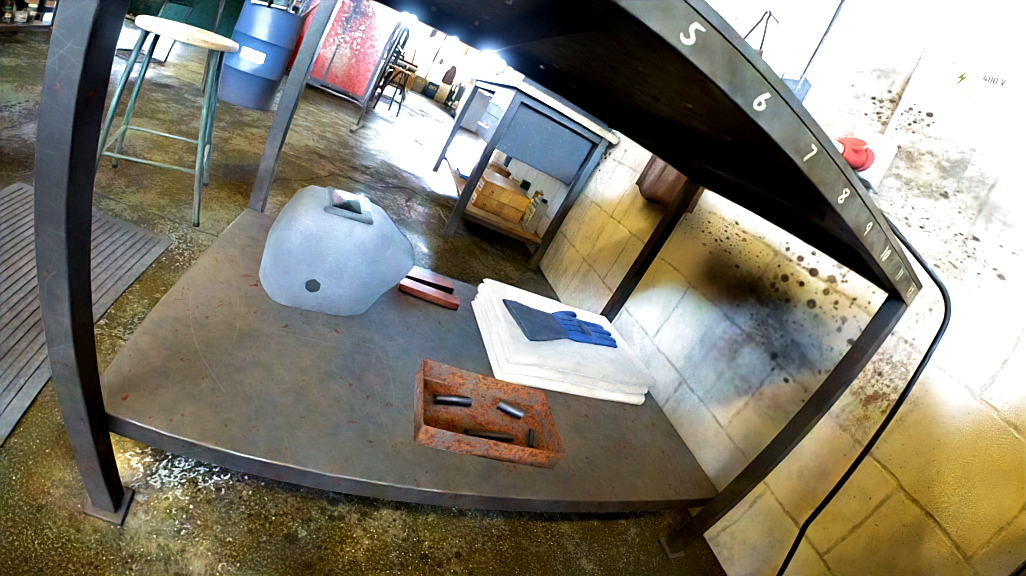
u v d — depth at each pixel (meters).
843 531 0.691
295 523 0.541
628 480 0.765
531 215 2.256
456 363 0.835
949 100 0.700
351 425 0.557
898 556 0.565
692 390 1.224
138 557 0.342
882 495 0.651
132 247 0.780
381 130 3.743
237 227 0.809
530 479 0.648
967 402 0.561
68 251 0.215
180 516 0.430
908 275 0.567
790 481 0.852
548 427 0.757
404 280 0.982
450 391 0.743
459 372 0.753
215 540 0.438
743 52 0.298
